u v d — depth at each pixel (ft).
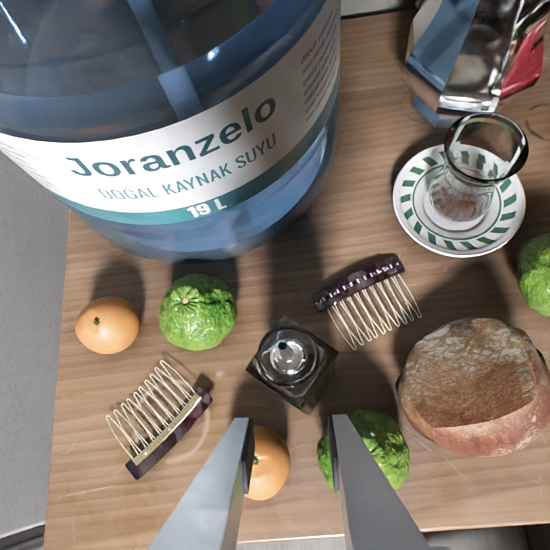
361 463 0.589
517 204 1.328
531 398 0.941
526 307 1.283
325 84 1.003
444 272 1.339
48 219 2.101
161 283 1.421
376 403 1.242
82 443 1.289
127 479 1.246
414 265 1.355
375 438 1.016
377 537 0.466
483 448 0.994
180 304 1.159
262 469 1.068
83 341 1.251
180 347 1.349
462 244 1.319
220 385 1.301
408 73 1.369
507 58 1.184
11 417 1.711
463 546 3.181
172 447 1.244
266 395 1.279
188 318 1.153
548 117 1.466
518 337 1.047
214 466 0.600
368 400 1.247
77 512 1.232
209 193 0.989
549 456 1.158
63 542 1.212
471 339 1.107
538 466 1.154
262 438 1.108
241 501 0.608
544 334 1.254
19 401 1.765
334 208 1.442
